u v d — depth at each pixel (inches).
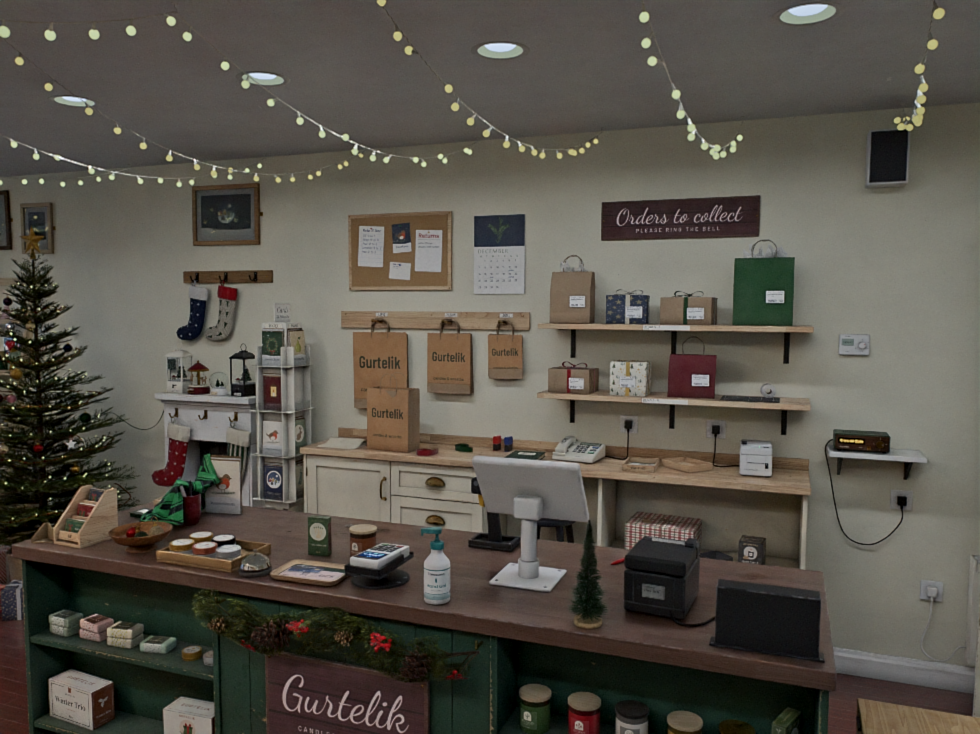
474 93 119.85
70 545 88.95
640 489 146.83
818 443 136.04
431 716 73.10
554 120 136.98
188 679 90.30
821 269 133.76
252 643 76.23
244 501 170.14
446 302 159.03
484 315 155.46
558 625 67.65
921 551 131.60
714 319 134.74
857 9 85.51
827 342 134.30
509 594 74.90
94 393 183.86
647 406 146.12
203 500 103.75
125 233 187.39
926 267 128.14
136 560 84.41
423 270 159.32
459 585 77.26
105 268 190.44
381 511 151.71
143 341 187.96
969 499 128.49
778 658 61.47
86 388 195.62
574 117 134.75
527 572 78.21
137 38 95.79
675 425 144.55
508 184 152.45
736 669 61.78
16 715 121.85
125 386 191.04
